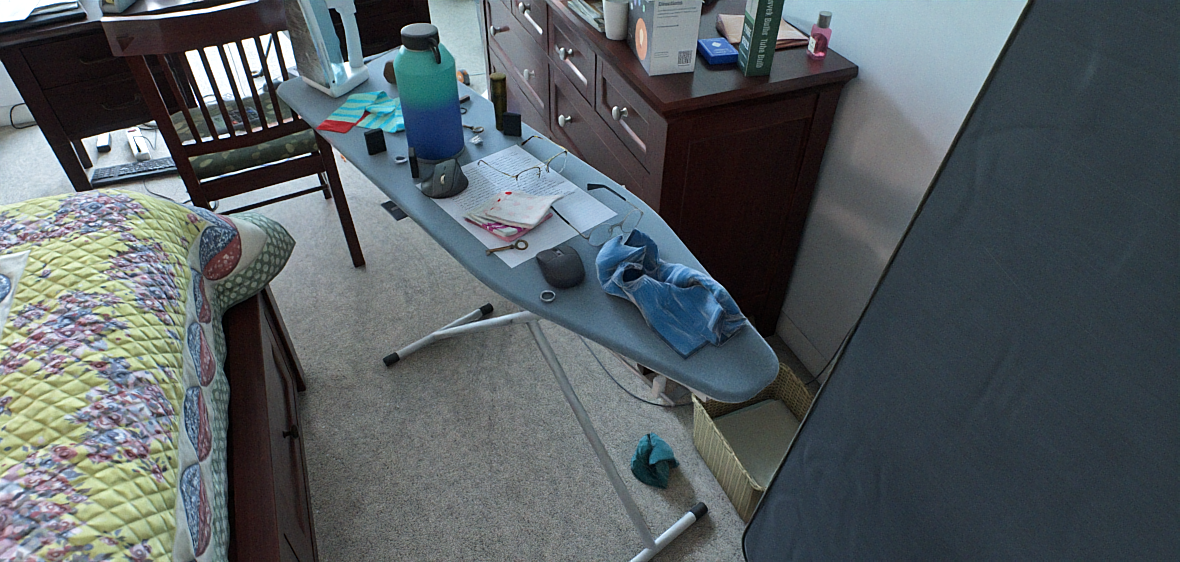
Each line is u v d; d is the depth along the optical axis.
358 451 1.812
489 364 2.041
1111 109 0.771
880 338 1.115
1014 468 0.929
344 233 2.287
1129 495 0.802
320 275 2.329
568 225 1.277
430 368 2.027
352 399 1.940
